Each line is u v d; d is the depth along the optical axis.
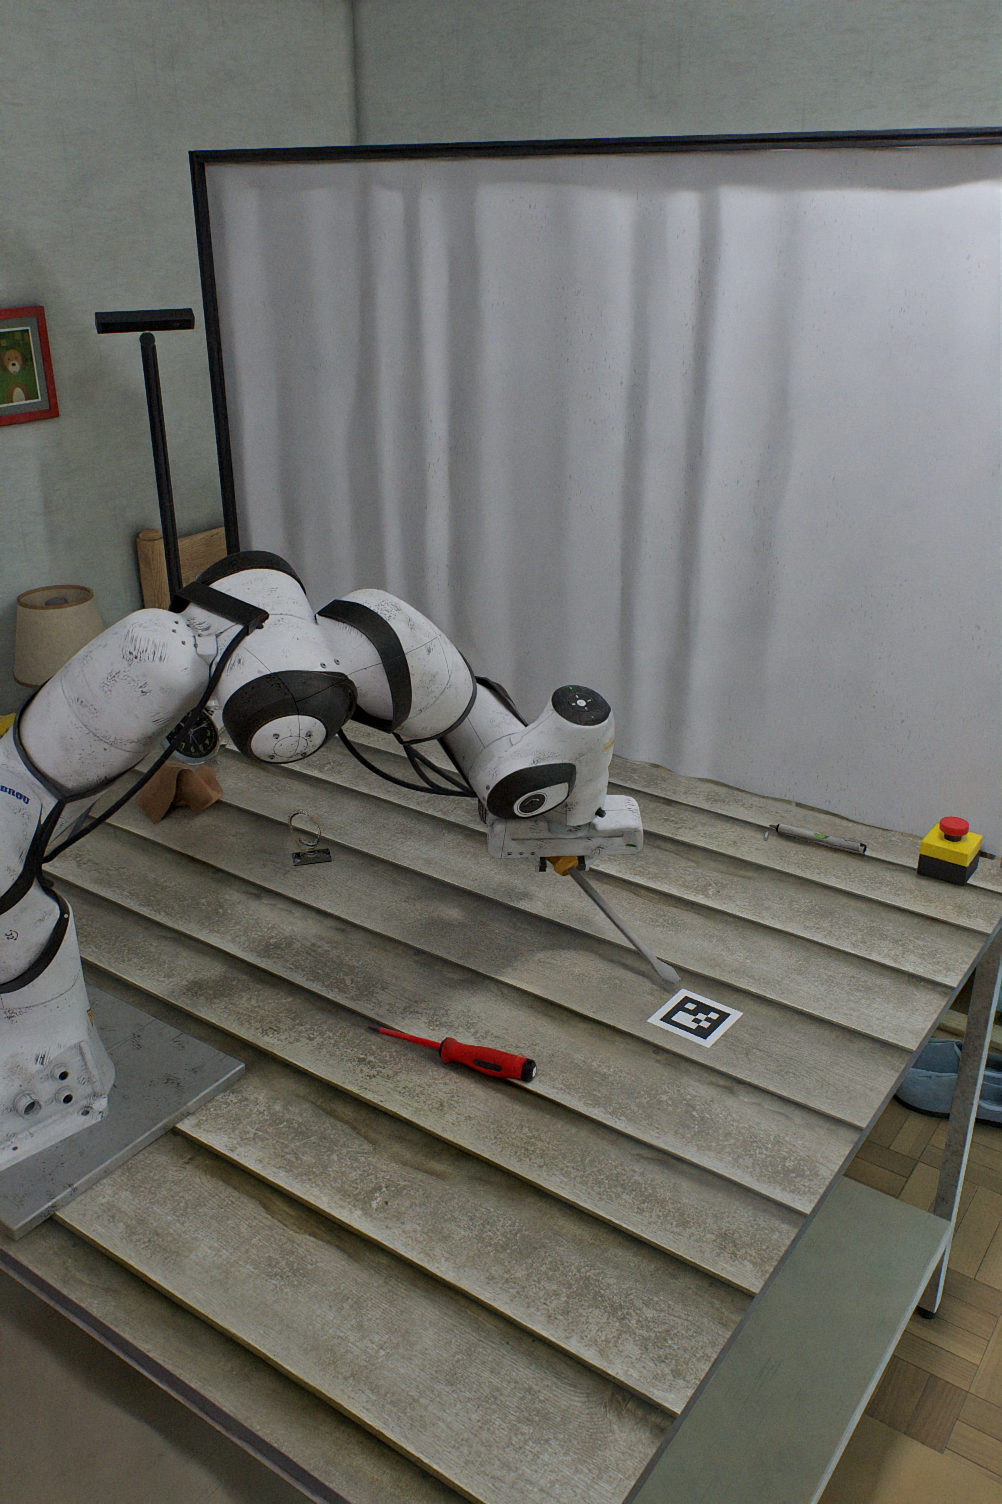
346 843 1.924
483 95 3.332
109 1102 1.359
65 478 3.071
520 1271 1.164
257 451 2.473
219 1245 1.195
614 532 2.067
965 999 3.023
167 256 3.163
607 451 2.019
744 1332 1.877
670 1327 1.106
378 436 2.277
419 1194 1.254
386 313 2.177
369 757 2.213
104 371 3.091
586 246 1.914
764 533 1.910
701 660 2.042
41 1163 1.274
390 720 1.240
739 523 1.932
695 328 1.864
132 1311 1.126
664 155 1.800
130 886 1.811
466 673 1.268
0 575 2.987
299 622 1.147
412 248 2.102
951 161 1.589
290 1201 1.246
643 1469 0.985
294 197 2.210
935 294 1.652
